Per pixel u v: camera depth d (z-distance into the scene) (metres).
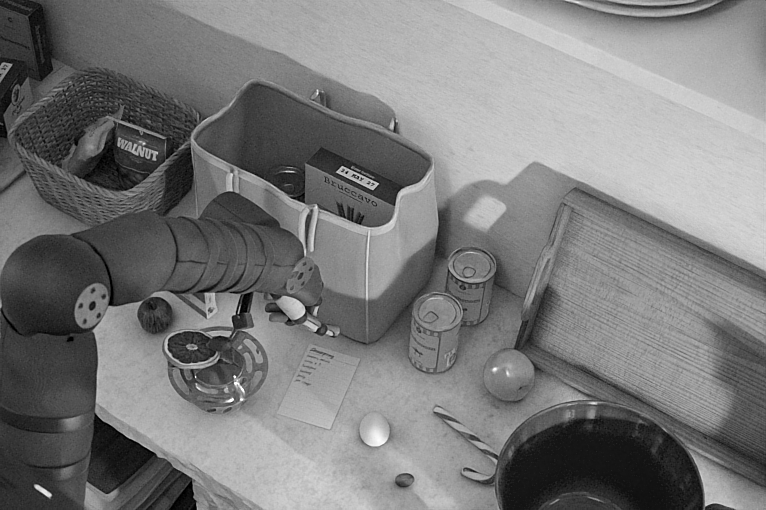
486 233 1.976
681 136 1.623
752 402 1.784
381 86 1.895
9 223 2.079
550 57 1.666
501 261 1.999
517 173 1.848
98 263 1.077
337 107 1.986
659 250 1.760
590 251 1.823
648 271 1.785
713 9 1.214
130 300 1.134
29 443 1.083
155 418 1.835
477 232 1.987
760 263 1.684
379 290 1.855
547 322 1.919
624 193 1.749
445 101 1.837
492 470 1.805
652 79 1.146
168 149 2.025
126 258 1.109
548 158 1.791
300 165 2.072
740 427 1.813
